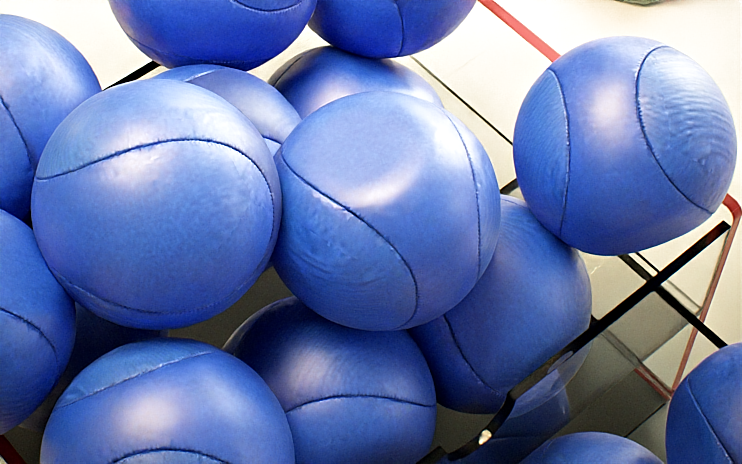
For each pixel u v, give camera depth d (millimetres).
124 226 434
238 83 516
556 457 531
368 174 461
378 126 473
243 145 452
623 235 500
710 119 497
